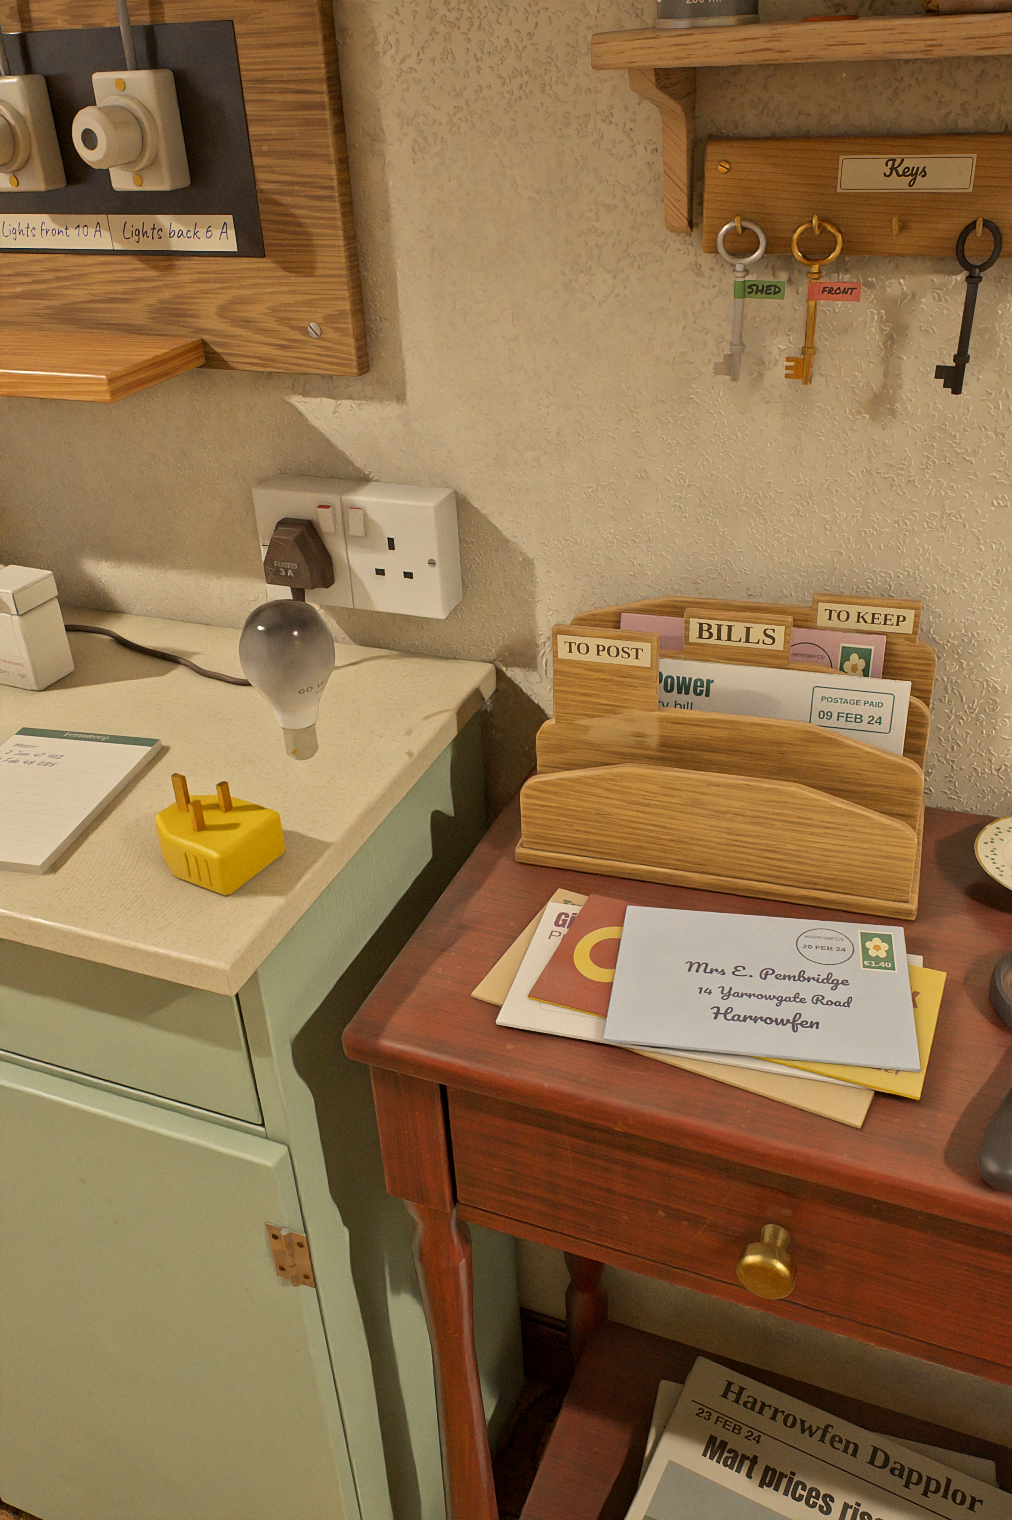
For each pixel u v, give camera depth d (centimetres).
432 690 90.2
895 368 72.9
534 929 75.2
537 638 91.2
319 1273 82.3
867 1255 63.6
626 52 60.5
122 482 98.4
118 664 96.4
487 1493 93.1
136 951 66.8
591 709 78.6
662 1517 103.7
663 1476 106.5
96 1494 109.6
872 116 67.1
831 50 57.3
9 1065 82.6
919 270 69.9
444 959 73.6
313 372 85.3
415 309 82.2
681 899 77.5
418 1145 72.8
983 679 80.2
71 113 82.4
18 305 91.7
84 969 74.9
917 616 77.4
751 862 76.1
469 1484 91.4
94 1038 78.1
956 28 55.1
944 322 70.8
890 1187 58.9
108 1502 109.4
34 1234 89.9
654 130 71.5
